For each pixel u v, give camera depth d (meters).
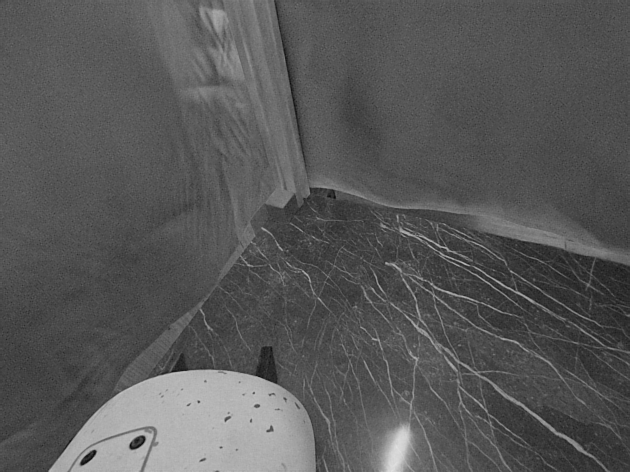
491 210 0.468
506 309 0.380
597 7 0.271
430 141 0.415
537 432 0.298
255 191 0.531
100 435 0.082
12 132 0.230
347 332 0.387
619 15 0.268
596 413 0.302
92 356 0.343
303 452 0.088
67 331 0.311
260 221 0.856
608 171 0.353
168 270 0.381
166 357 0.395
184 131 0.357
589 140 0.344
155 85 0.313
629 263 1.304
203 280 0.434
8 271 0.254
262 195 0.551
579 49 0.296
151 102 0.314
